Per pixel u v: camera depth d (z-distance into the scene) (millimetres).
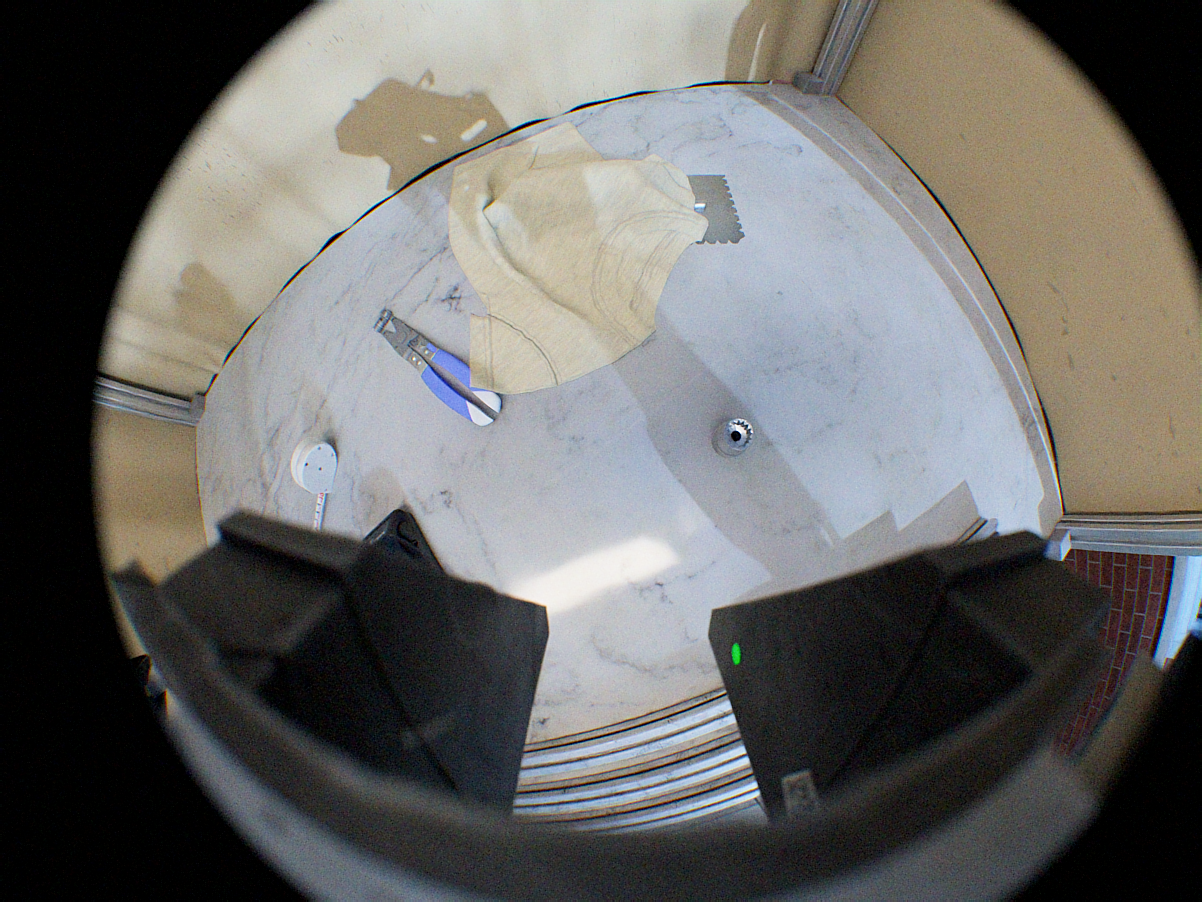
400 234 353
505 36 199
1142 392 146
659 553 329
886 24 174
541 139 366
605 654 319
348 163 252
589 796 273
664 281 348
